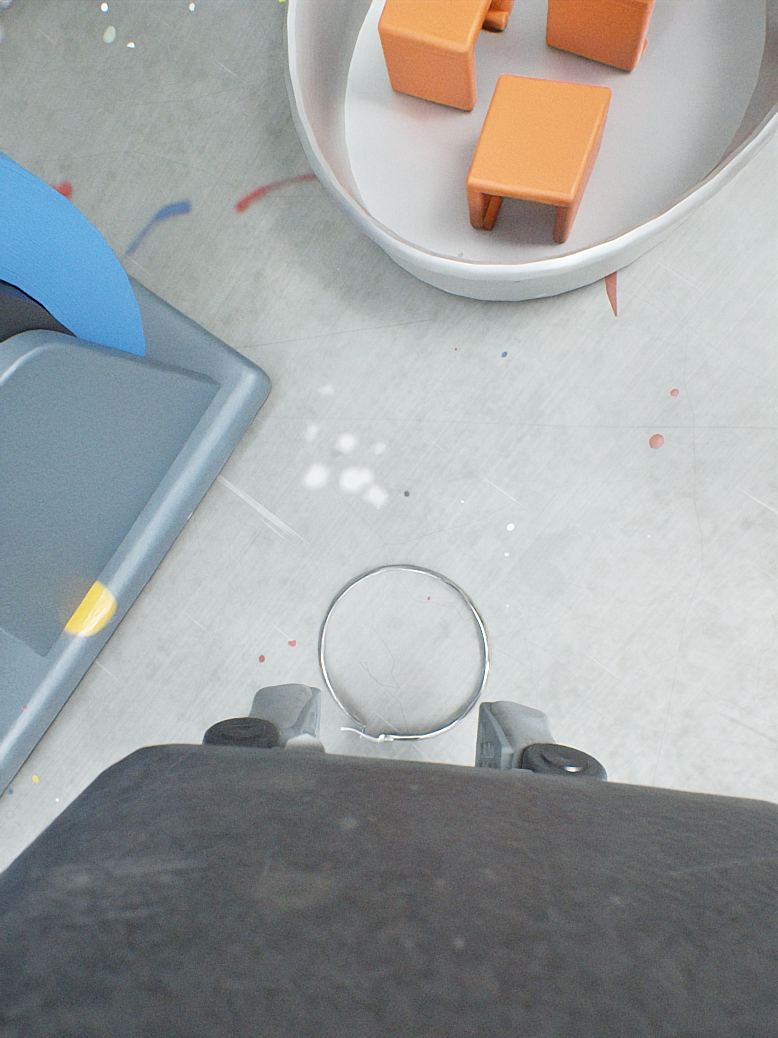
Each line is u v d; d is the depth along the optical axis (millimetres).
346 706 179
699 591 160
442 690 174
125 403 145
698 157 159
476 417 173
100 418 141
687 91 160
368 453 180
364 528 180
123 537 177
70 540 159
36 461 133
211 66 192
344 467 181
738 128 156
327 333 183
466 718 172
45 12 205
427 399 176
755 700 157
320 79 165
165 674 193
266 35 189
